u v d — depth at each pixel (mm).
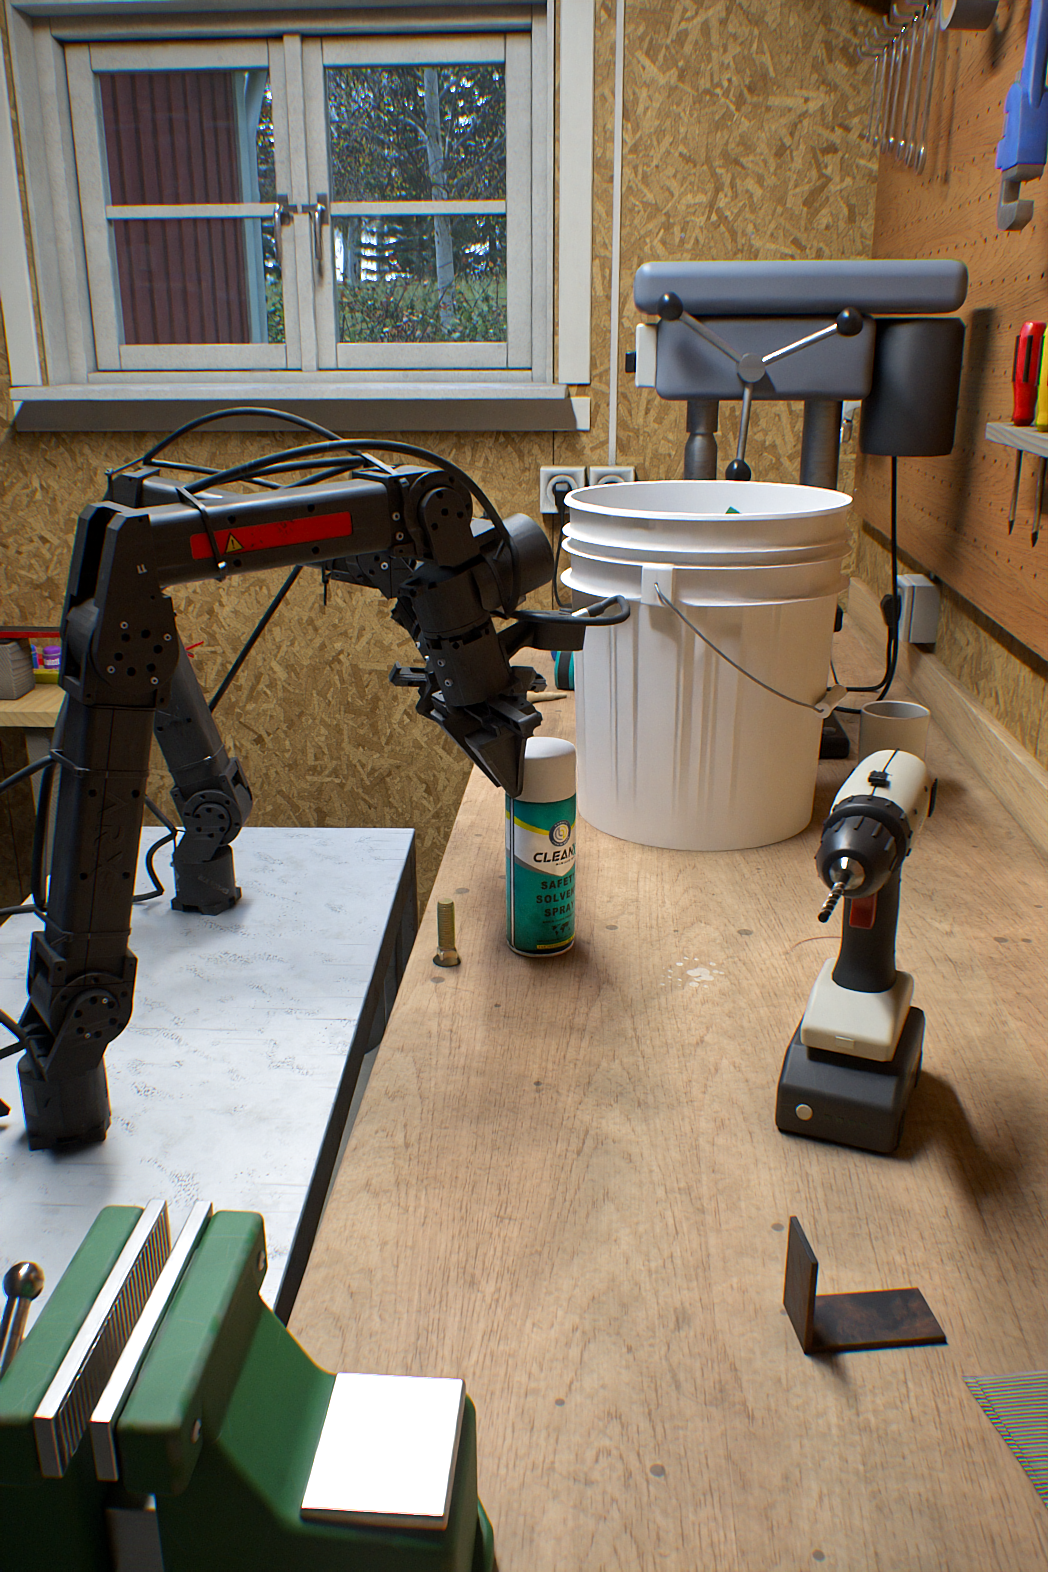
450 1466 525
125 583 854
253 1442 513
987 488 1570
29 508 2665
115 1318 522
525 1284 762
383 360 2654
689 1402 677
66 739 918
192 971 1223
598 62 2319
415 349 2643
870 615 2324
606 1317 736
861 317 1503
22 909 1345
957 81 1744
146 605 866
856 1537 601
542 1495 624
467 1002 1083
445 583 1007
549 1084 965
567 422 2523
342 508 942
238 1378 525
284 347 2660
